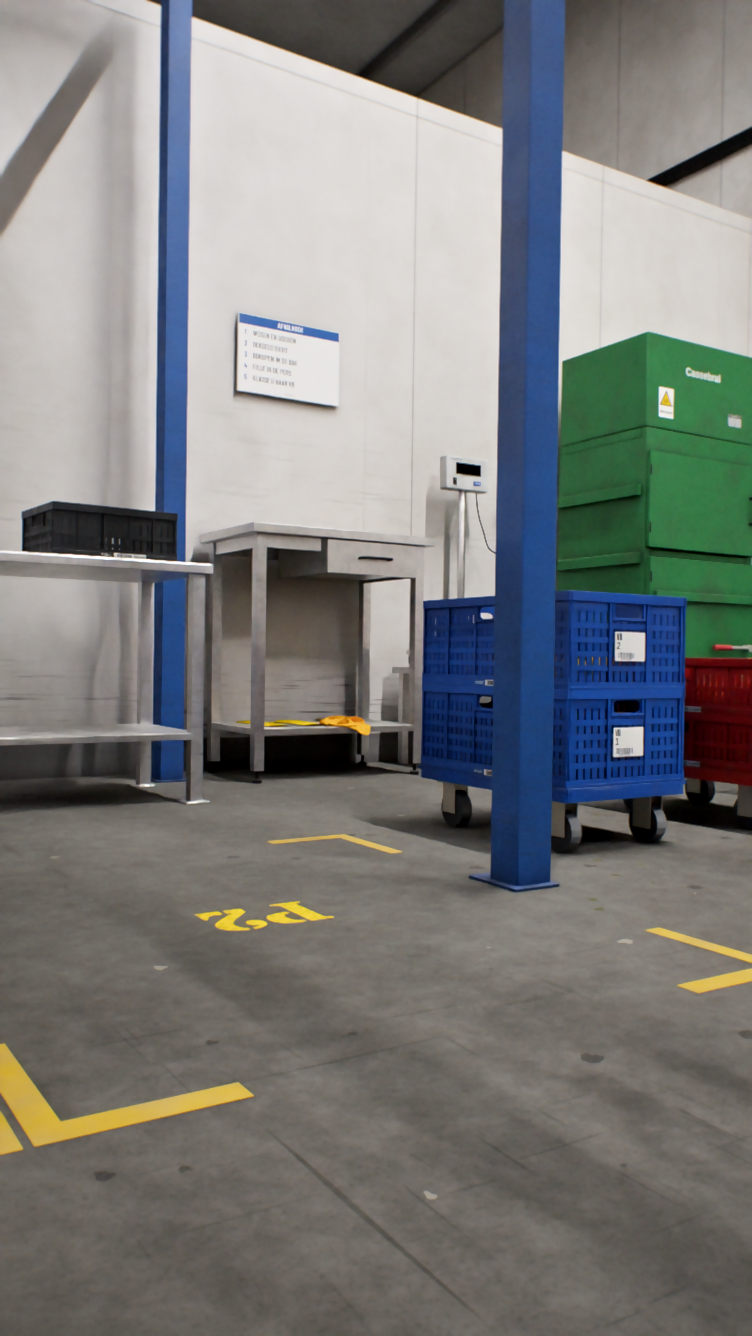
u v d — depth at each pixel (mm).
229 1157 954
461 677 2781
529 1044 1246
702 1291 760
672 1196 895
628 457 4658
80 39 3903
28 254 3818
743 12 6935
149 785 3659
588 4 8183
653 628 2582
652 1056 1213
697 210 5692
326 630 4513
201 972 1512
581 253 5253
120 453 4015
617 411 4716
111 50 3966
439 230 4788
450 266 4825
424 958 1599
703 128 7214
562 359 5198
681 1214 866
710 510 4765
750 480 4908
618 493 4675
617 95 7912
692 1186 912
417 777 4071
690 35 7315
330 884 2115
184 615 3844
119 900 1951
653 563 4562
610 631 2501
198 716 3267
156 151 4068
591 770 2487
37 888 2042
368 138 4577
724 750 2908
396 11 8889
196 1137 992
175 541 3305
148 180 4053
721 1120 1045
